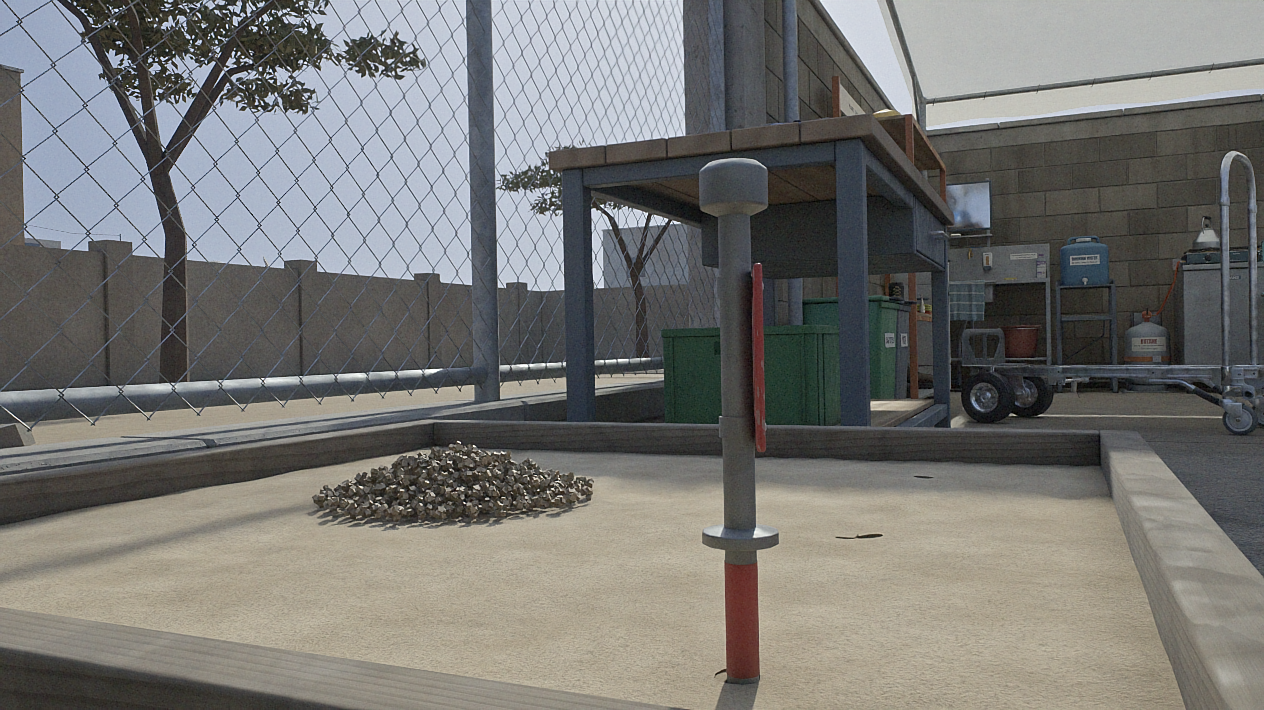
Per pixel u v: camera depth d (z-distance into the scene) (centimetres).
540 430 149.9
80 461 116.1
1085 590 60.4
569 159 203.0
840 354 181.2
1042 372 451.8
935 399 319.7
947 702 42.7
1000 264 759.6
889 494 99.2
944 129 792.6
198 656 37.9
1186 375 404.5
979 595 59.8
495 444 153.4
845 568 67.5
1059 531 79.0
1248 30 653.6
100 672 37.1
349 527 87.2
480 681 34.4
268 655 37.8
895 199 233.0
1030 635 51.6
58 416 123.0
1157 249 731.8
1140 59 698.7
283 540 84.0
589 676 47.0
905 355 444.1
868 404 181.4
